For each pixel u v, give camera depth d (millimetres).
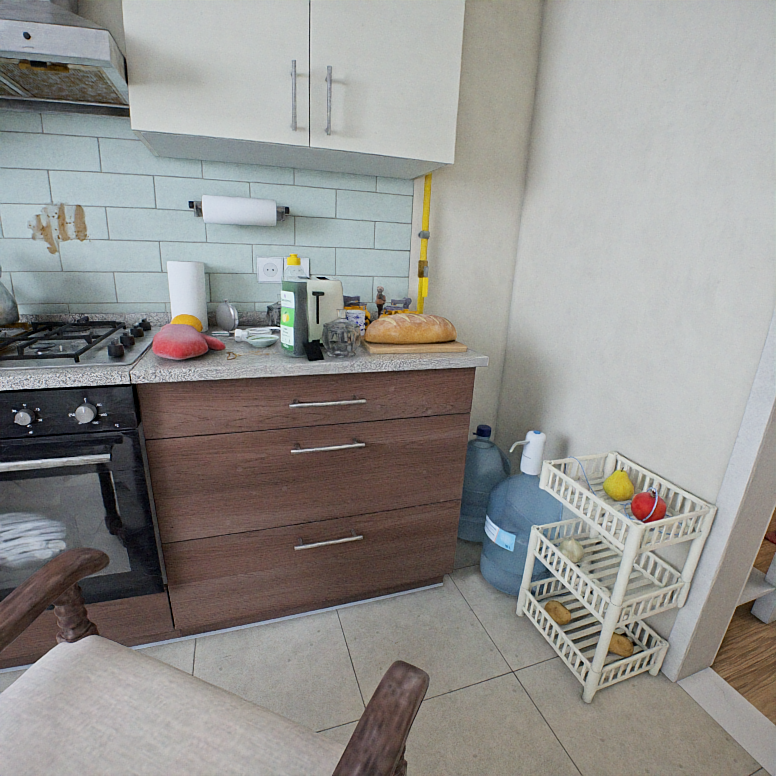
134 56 971
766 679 1202
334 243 1575
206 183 1384
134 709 575
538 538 1322
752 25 907
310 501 1208
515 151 1690
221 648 1266
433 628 1377
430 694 1157
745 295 985
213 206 1292
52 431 914
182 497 1084
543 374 1716
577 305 1515
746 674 1220
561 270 1580
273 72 1075
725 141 996
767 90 896
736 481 1016
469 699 1147
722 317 1040
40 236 1277
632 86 1227
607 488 1230
